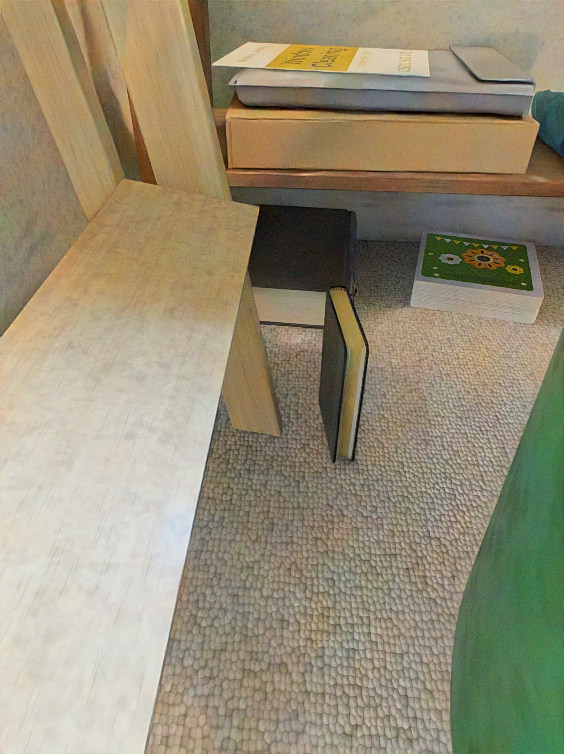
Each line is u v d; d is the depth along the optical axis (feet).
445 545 1.453
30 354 0.732
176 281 0.938
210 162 1.188
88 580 0.517
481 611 0.938
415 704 1.155
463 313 2.317
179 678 1.188
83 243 0.971
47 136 1.510
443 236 2.603
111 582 0.520
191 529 0.592
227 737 1.103
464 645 1.042
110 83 1.963
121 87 2.077
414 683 1.187
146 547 0.555
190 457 0.654
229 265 1.014
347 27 2.274
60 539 0.543
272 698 1.160
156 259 0.979
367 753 1.086
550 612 0.625
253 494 1.572
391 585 1.362
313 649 1.240
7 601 0.489
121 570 0.531
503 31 2.258
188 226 1.099
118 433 0.660
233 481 1.607
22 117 1.376
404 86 1.624
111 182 1.227
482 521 1.513
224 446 1.714
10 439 0.622
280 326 2.227
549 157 1.907
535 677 0.660
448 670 1.209
